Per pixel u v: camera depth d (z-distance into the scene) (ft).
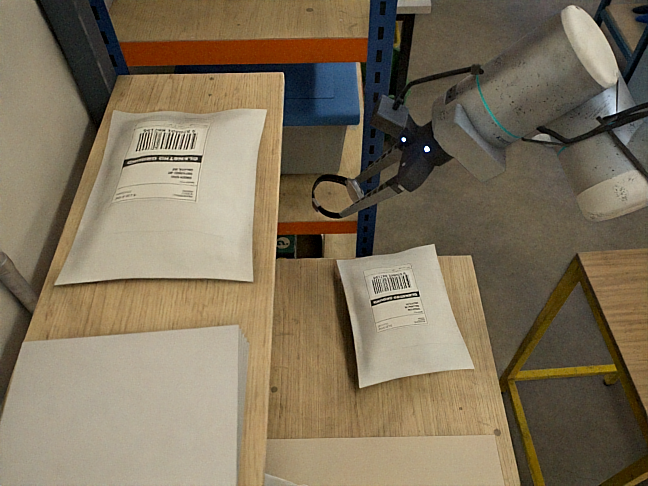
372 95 2.859
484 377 3.186
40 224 2.110
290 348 3.308
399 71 7.357
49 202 2.182
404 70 7.346
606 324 3.770
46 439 1.467
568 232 7.569
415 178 2.346
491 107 2.021
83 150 2.499
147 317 1.728
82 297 1.775
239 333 1.666
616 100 1.989
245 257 1.837
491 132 2.080
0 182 1.854
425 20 10.834
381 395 3.125
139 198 1.859
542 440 5.856
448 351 3.075
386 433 2.994
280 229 3.765
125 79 2.476
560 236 7.528
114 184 1.969
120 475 1.410
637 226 7.624
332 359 3.263
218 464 1.426
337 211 3.760
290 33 2.620
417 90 9.496
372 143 3.129
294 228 3.758
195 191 1.890
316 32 2.624
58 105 2.271
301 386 3.162
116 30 2.648
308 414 3.062
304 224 3.725
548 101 1.922
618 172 1.995
